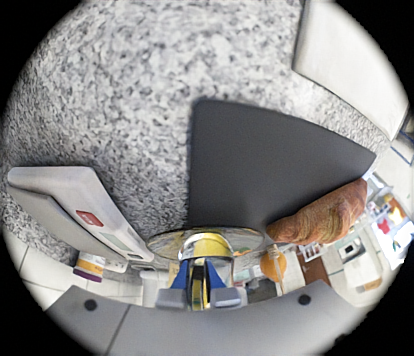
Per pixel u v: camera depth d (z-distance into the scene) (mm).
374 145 72
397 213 2022
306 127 61
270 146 70
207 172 80
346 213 80
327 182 99
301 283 2118
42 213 62
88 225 86
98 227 87
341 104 52
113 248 130
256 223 136
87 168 64
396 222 1975
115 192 92
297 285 2095
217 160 75
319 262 2497
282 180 90
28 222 73
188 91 51
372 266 946
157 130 62
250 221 130
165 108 55
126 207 106
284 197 106
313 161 79
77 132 55
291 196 106
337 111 55
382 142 69
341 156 77
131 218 120
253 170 81
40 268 75
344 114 56
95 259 168
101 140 61
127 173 80
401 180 674
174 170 81
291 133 64
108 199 83
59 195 57
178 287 56
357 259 1357
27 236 65
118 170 77
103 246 110
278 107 57
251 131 63
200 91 52
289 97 53
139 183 87
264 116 58
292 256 2705
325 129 62
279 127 62
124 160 73
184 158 76
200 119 58
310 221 103
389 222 2478
